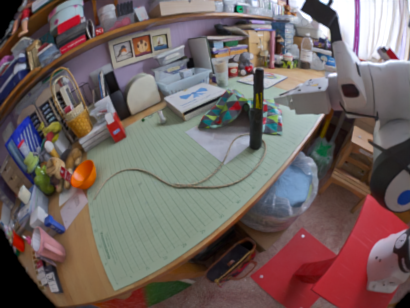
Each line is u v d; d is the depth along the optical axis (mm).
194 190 332
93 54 529
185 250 220
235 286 553
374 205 256
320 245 655
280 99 262
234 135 477
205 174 368
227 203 300
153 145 474
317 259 584
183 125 550
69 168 356
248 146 433
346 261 174
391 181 79
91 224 235
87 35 378
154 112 666
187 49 945
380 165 100
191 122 561
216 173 368
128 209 288
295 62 1102
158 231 250
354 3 608
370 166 796
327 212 838
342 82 126
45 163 251
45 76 321
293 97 213
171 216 280
